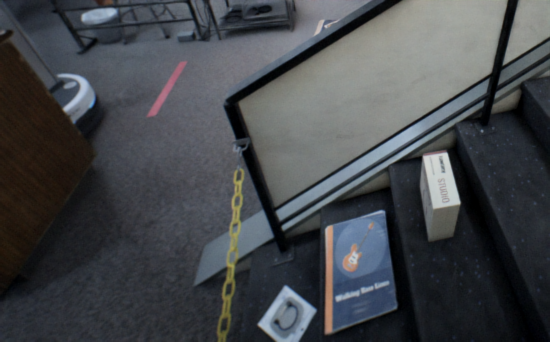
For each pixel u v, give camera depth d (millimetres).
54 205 1388
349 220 1234
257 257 1251
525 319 902
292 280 1197
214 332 1178
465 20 961
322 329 969
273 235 1189
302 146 1011
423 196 1125
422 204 1154
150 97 2108
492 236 1075
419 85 1041
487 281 969
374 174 1292
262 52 2599
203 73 2339
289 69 825
